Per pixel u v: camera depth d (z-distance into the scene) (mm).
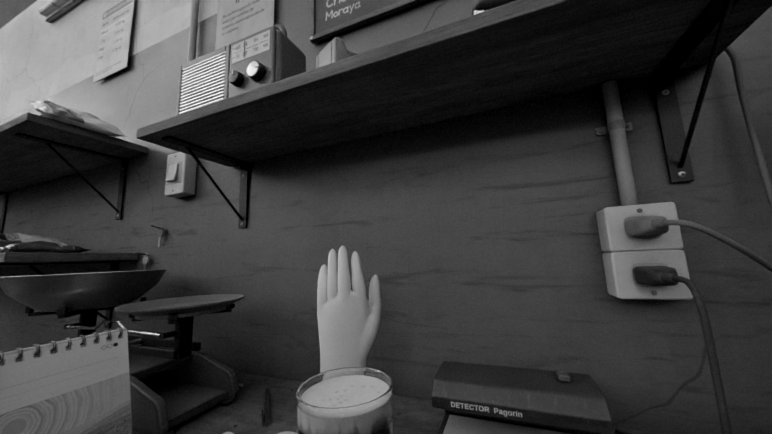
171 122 509
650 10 301
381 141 575
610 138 416
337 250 582
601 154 430
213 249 717
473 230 487
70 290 510
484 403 335
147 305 494
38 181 1093
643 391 379
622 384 388
